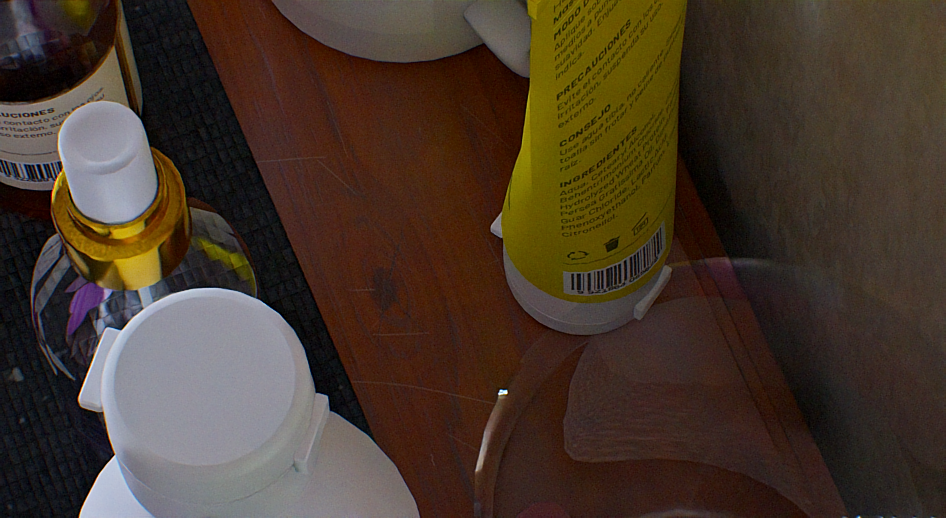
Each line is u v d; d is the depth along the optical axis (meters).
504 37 0.635
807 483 0.626
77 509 0.617
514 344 0.638
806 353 0.666
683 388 0.634
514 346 0.638
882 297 0.589
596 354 0.637
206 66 0.665
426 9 0.639
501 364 0.636
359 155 0.658
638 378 0.635
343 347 0.637
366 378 0.634
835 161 0.588
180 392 0.379
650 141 0.570
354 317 0.640
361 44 0.658
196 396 0.379
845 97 0.566
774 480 0.624
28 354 0.633
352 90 0.666
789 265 0.654
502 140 0.661
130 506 0.421
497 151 0.659
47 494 0.618
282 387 0.379
